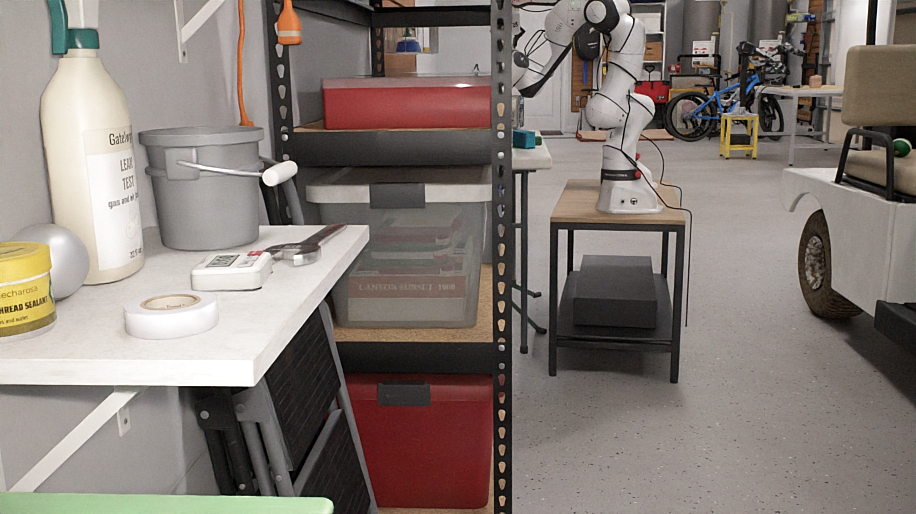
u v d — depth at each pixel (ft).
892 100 10.170
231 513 1.085
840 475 7.027
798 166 27.165
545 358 9.922
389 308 5.820
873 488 6.806
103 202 2.436
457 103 5.242
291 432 4.040
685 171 26.402
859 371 9.347
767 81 38.914
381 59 8.935
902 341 8.395
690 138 35.816
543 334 10.799
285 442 3.963
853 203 9.665
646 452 7.498
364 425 5.835
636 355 9.972
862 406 8.409
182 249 2.932
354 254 3.045
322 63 6.643
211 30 4.155
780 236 16.514
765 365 9.577
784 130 38.873
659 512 6.498
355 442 5.227
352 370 5.483
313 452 4.526
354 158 5.166
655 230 8.754
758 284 13.024
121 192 2.501
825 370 9.394
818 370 9.397
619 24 8.724
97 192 2.420
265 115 5.078
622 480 7.004
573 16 8.981
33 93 2.595
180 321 1.983
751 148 29.195
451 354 5.415
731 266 14.185
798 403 8.508
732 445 7.606
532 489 6.881
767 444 7.614
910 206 8.634
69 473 2.804
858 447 7.526
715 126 38.868
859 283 9.501
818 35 35.862
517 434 7.904
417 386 5.603
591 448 7.593
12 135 2.485
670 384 9.062
